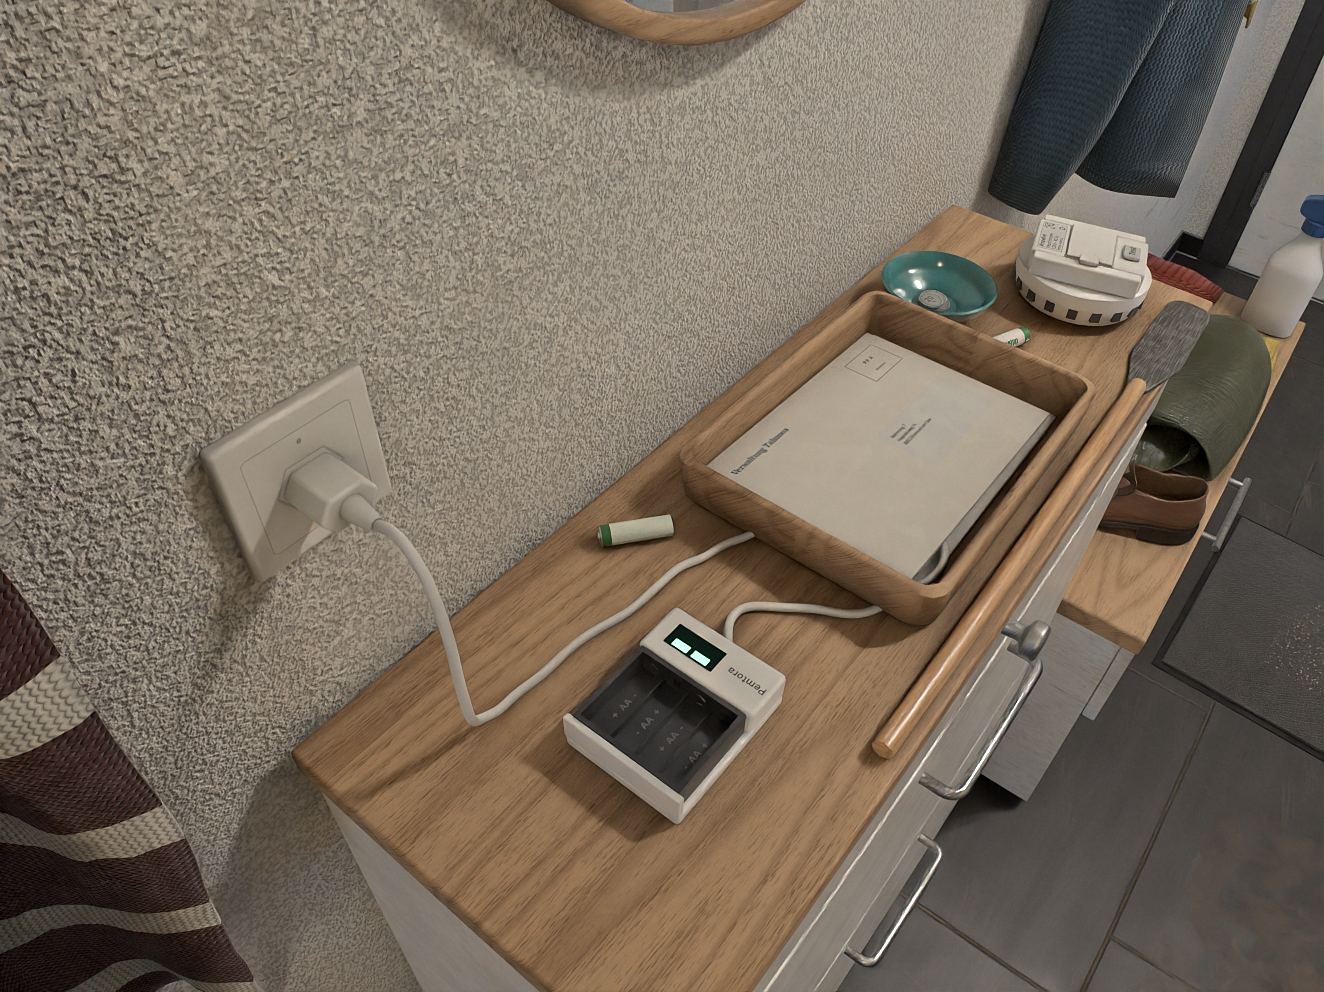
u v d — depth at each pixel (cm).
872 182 83.2
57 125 30.1
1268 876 142.5
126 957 49.1
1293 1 221.9
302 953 66.2
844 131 74.6
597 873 48.4
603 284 58.5
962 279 85.1
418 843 49.2
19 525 35.3
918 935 135.9
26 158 29.8
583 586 61.6
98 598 39.7
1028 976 132.0
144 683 43.8
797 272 79.5
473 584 62.3
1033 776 143.3
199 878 40.8
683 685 54.0
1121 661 120.3
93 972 48.7
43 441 34.6
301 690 53.2
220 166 35.3
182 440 39.6
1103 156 104.7
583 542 64.2
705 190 62.7
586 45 47.8
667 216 60.6
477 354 52.2
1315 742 158.2
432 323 48.3
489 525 60.7
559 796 51.3
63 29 28.9
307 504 43.4
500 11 42.5
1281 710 162.7
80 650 40.1
